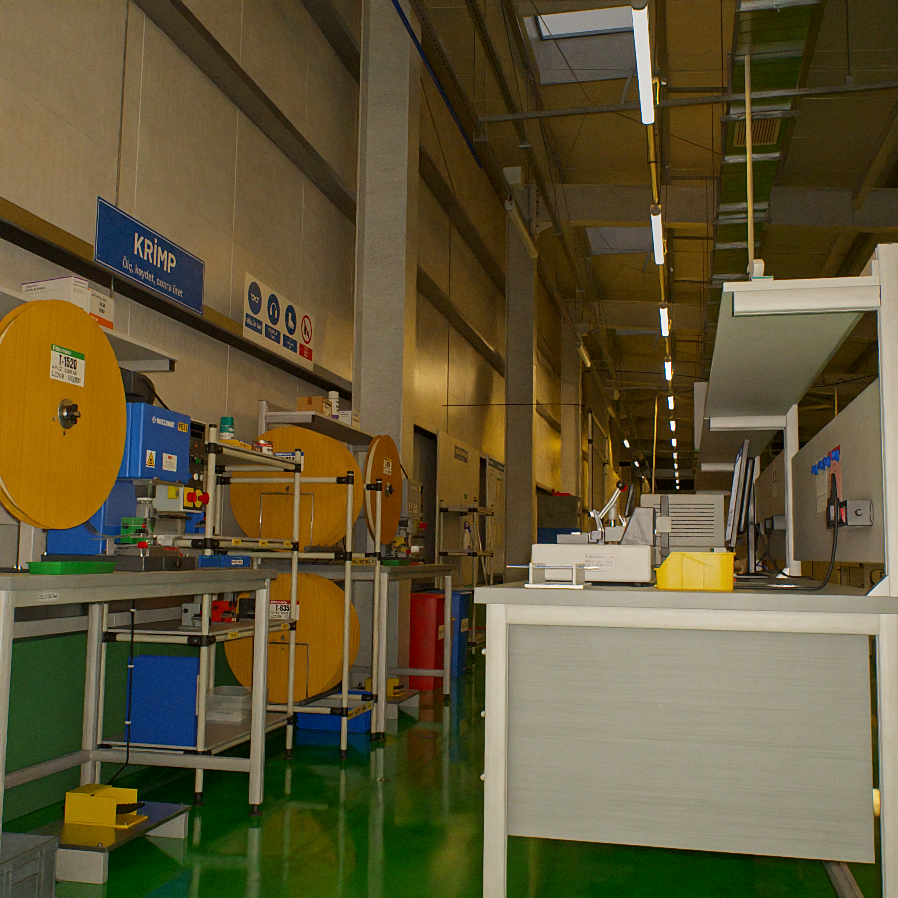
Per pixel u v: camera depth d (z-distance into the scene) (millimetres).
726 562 1993
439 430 9223
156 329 4612
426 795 3858
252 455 4136
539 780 1953
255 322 5292
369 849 3141
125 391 3105
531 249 9876
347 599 4577
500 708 1943
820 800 1834
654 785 1903
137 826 2994
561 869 2968
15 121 3641
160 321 4648
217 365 5216
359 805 3689
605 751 1930
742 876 2925
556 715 1959
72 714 3746
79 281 3202
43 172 3800
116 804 2990
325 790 3914
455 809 3652
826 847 1823
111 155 4258
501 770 1930
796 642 1872
